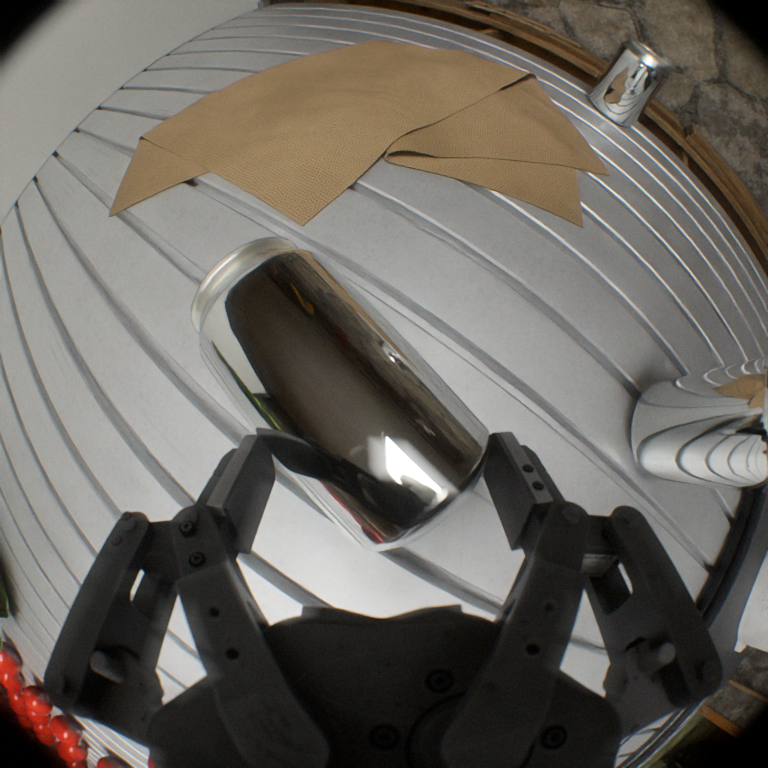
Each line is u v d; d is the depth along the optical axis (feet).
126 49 0.511
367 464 0.270
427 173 0.569
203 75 0.658
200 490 0.460
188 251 0.526
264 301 0.288
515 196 0.565
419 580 0.451
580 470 0.486
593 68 1.286
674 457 0.361
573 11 0.993
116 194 0.551
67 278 0.513
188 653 0.399
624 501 0.478
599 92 0.602
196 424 0.477
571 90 0.698
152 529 0.194
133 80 0.699
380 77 0.599
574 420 0.500
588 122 0.657
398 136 0.539
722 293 0.581
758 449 0.187
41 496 0.424
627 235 0.576
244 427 0.482
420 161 0.570
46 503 0.423
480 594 0.484
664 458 0.386
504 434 0.329
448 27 0.757
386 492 0.268
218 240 0.531
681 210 0.623
